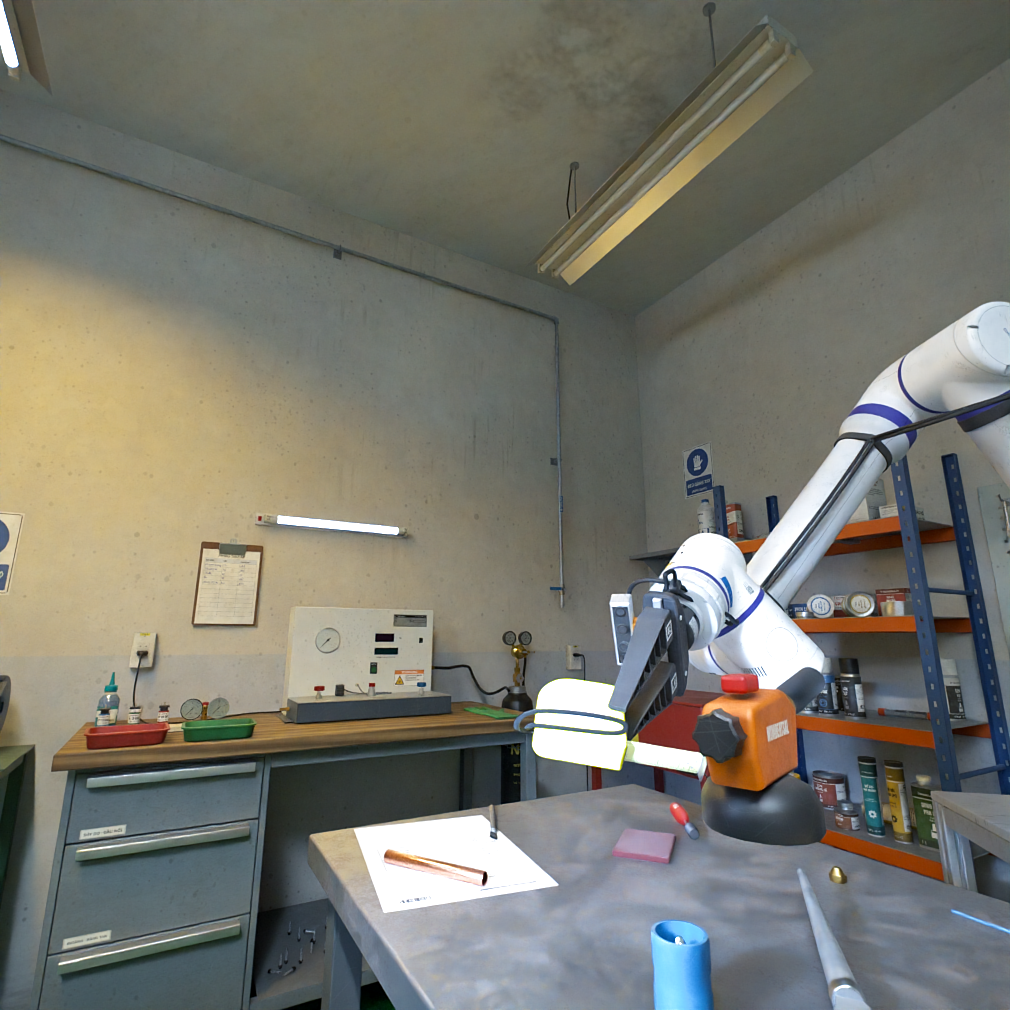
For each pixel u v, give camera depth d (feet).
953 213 7.260
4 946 5.856
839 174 8.664
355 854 2.580
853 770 7.528
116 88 7.347
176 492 7.443
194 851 5.212
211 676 7.229
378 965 1.859
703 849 2.657
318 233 9.168
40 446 6.827
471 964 1.715
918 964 1.724
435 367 9.752
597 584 10.549
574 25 6.571
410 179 8.789
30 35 5.382
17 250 7.104
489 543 9.594
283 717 6.871
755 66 5.732
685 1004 1.409
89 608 6.752
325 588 8.132
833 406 8.343
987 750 6.339
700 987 1.421
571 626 10.081
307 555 8.099
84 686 6.587
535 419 10.595
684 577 2.399
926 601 5.882
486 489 9.774
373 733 6.008
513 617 9.542
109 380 7.318
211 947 5.135
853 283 8.296
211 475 7.689
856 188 8.424
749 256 9.987
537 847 2.675
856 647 7.674
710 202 9.229
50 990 4.574
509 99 7.477
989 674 6.391
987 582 6.514
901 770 6.163
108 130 7.907
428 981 1.629
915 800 5.999
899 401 3.230
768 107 6.018
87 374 7.211
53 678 6.465
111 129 7.929
